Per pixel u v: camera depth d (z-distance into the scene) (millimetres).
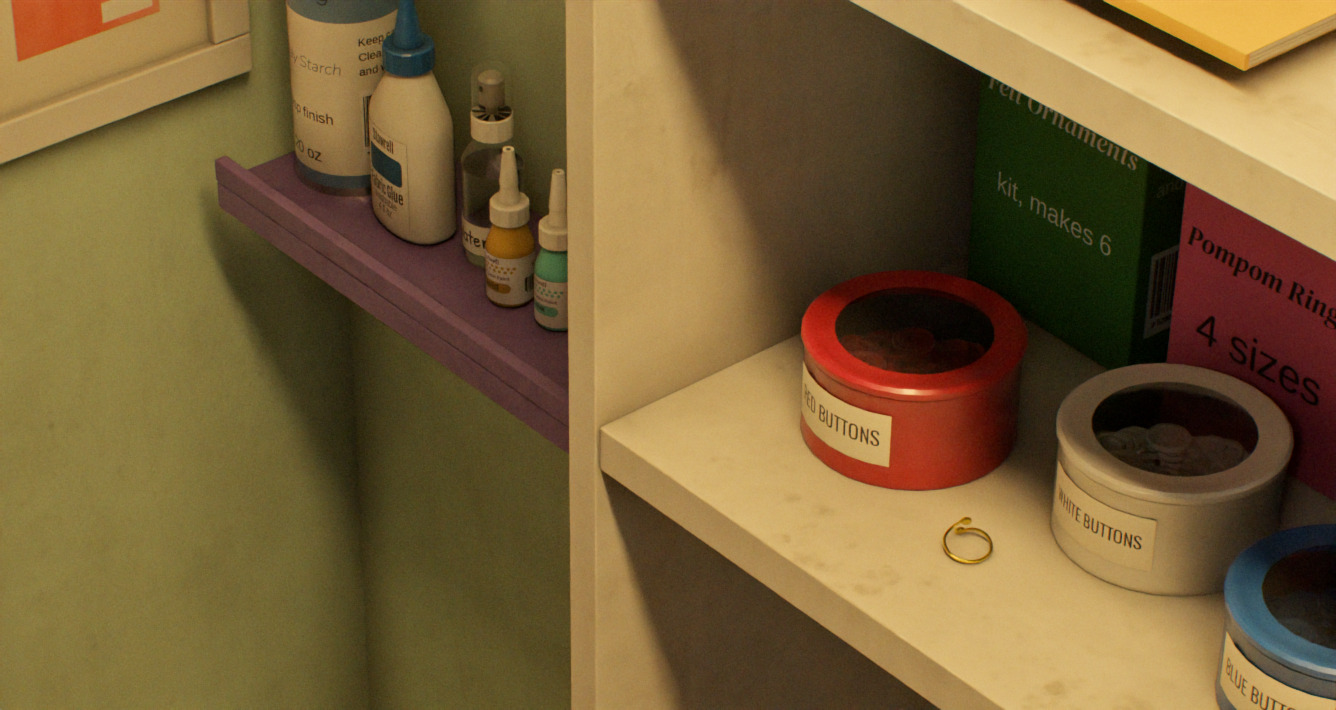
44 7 1859
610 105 1357
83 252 1971
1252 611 1261
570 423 1452
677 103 1382
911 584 1353
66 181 1940
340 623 2256
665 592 1519
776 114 1425
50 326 1980
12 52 1859
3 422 1989
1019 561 1366
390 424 2145
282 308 2094
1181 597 1347
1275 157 1080
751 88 1407
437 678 2221
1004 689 1300
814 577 1357
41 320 1974
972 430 1394
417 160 1857
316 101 1903
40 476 2026
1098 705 1293
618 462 1438
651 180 1392
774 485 1406
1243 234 1383
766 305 1476
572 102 1362
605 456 1444
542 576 2068
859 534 1379
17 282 1949
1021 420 1446
